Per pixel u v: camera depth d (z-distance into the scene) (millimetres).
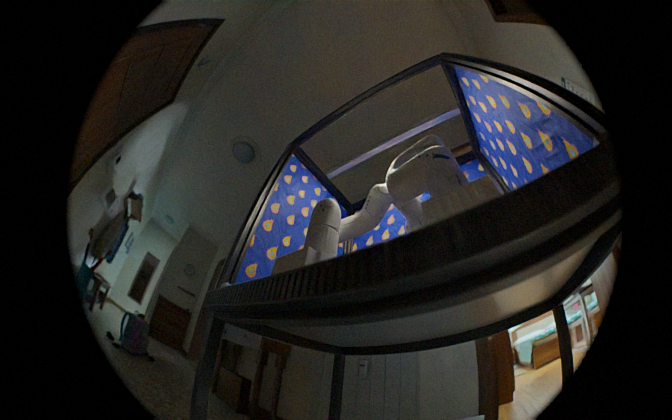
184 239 3549
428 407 577
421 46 1402
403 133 932
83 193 519
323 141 2320
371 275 170
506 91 352
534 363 1378
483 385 502
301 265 334
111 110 480
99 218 934
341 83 1795
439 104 1832
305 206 958
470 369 602
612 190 51
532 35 445
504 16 536
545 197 100
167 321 2336
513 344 2838
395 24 1272
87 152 418
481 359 596
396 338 499
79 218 530
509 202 121
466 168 941
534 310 366
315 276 208
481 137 775
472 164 928
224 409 784
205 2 479
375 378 754
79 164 368
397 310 172
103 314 924
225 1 608
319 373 924
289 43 1470
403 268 152
